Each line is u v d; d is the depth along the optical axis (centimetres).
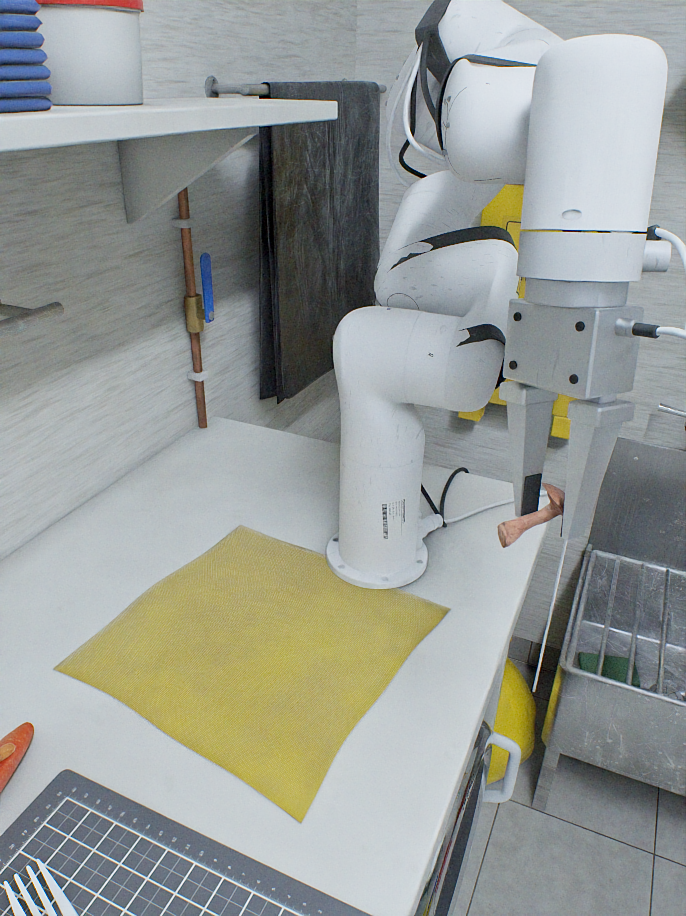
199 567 83.7
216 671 69.2
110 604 77.8
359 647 72.4
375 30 139.2
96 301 90.7
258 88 99.3
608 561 166.9
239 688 67.3
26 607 77.0
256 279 126.2
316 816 55.7
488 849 146.4
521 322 45.4
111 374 96.3
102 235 89.1
